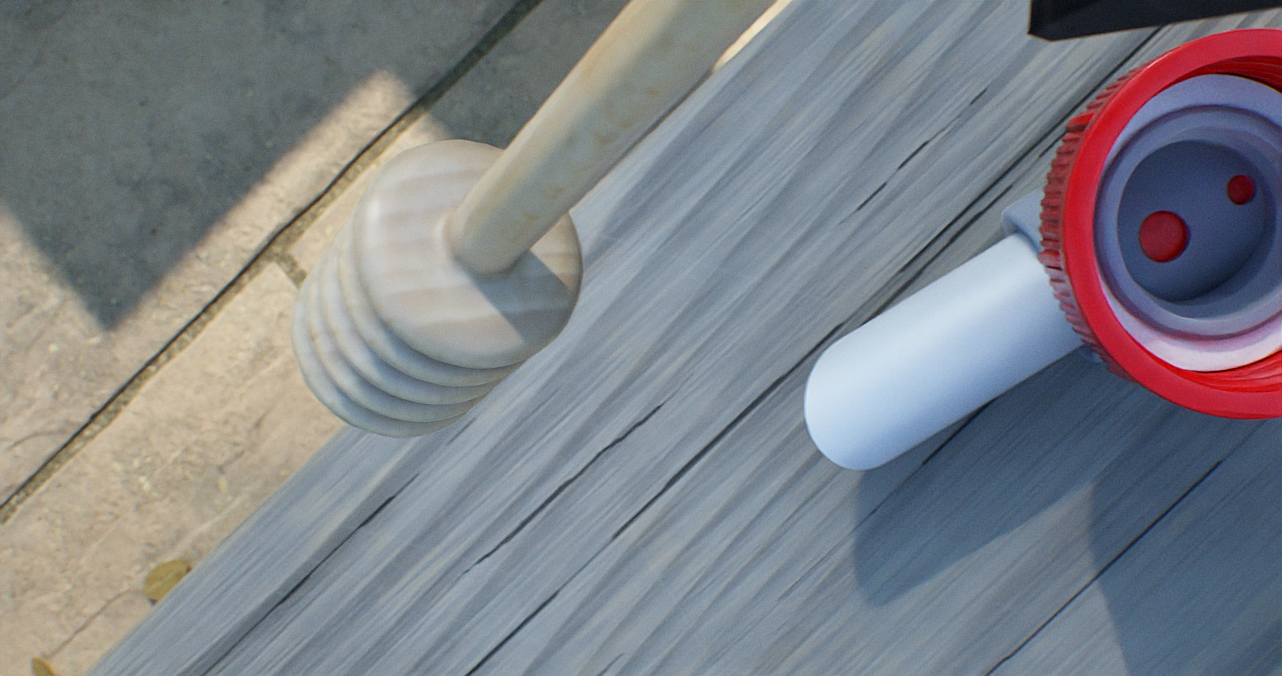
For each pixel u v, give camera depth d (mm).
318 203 1223
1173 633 295
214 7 1243
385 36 1223
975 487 302
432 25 1219
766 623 305
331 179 1219
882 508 304
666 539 309
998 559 301
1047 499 300
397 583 316
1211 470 297
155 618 322
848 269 309
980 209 307
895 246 308
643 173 316
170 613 321
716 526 308
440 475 316
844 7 313
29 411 1236
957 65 310
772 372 309
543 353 316
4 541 1229
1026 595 299
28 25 1264
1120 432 300
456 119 1208
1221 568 295
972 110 308
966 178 307
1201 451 297
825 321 309
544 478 313
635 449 311
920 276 307
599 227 316
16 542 1228
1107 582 298
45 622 1219
